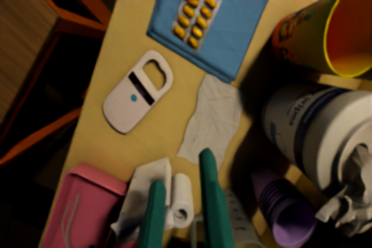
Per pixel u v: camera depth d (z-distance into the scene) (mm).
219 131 338
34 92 1087
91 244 383
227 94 322
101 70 298
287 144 260
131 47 292
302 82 284
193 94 321
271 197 281
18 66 338
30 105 1105
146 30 288
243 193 385
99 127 322
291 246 274
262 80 324
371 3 201
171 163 352
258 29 301
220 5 285
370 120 184
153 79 308
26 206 1280
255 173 347
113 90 298
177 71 308
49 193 1268
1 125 369
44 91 1090
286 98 278
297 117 242
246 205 394
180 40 293
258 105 336
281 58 297
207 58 304
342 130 191
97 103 311
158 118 327
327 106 210
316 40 201
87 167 322
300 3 296
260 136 353
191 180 366
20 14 317
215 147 344
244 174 373
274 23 301
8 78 342
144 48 294
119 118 310
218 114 328
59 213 340
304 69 326
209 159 154
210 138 340
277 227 296
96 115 316
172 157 349
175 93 317
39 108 1115
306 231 276
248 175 374
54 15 322
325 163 201
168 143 341
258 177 332
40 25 324
